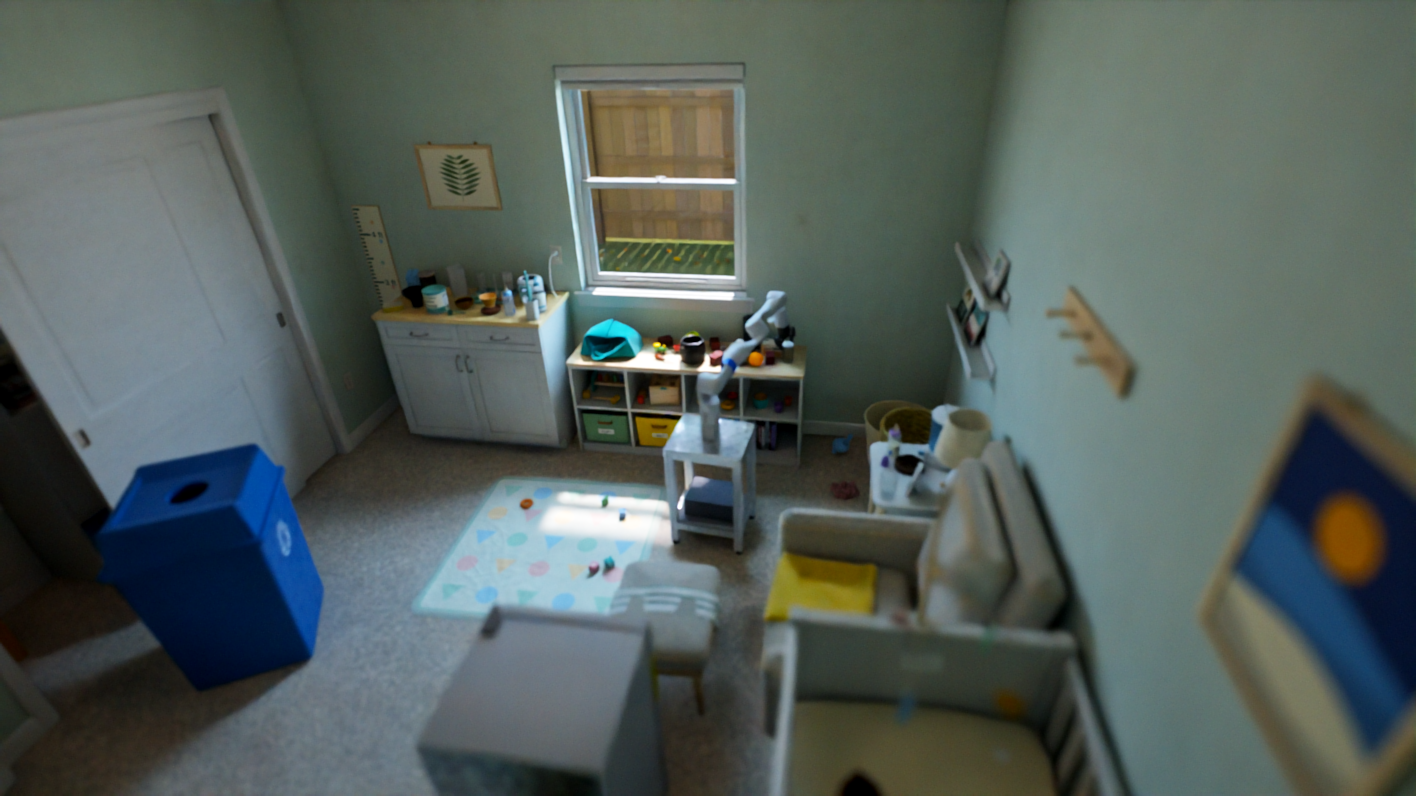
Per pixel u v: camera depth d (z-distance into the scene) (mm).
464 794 1689
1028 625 1845
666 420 3944
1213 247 1262
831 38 3151
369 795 2332
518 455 4110
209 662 2641
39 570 3209
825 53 3187
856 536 2623
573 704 1690
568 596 3110
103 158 2675
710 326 4001
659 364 3781
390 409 4548
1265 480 1049
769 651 2117
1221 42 1272
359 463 4063
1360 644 853
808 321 3890
